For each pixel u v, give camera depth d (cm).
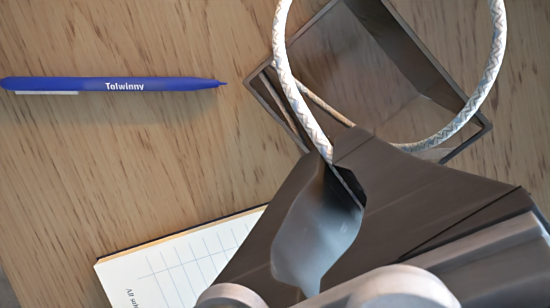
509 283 7.6
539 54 29.4
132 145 32.2
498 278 7.8
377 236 10.2
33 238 34.3
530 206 8.2
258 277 12.0
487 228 8.5
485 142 30.9
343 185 16.5
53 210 33.7
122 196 33.2
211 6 29.6
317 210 14.9
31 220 34.0
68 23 30.4
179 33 30.1
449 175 10.4
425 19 29.2
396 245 9.5
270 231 13.7
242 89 30.8
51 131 32.3
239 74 30.6
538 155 30.9
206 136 31.8
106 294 35.2
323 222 15.0
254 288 11.7
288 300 10.4
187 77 30.2
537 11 28.8
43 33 30.6
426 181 10.7
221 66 30.5
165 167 32.5
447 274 8.5
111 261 33.4
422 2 28.9
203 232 32.6
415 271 7.1
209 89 30.9
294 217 14.2
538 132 30.6
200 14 29.8
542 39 29.2
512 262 7.9
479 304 7.8
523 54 29.4
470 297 7.8
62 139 32.4
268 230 13.9
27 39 30.8
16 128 32.3
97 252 34.4
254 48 30.1
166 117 31.6
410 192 10.8
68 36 30.6
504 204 8.6
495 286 7.7
